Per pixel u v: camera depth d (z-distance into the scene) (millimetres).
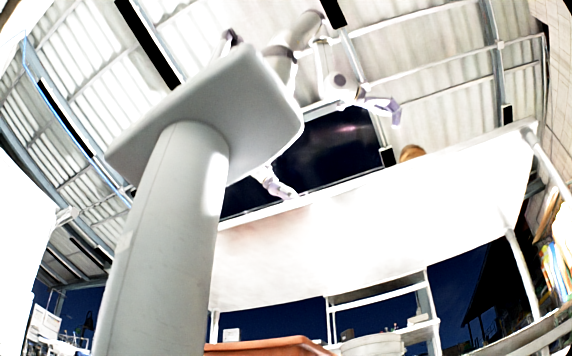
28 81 2933
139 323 329
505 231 1132
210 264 479
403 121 3136
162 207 463
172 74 2641
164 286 378
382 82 2616
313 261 1240
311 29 904
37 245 2938
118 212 4323
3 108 3176
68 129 3049
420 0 2268
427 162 851
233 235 1107
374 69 2776
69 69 2841
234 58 538
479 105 2853
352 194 948
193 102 597
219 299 1551
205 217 503
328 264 1261
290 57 752
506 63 2482
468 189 933
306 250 1178
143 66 2872
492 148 796
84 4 2379
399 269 1324
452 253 1251
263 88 577
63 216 3215
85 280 6829
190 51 2789
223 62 550
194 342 365
